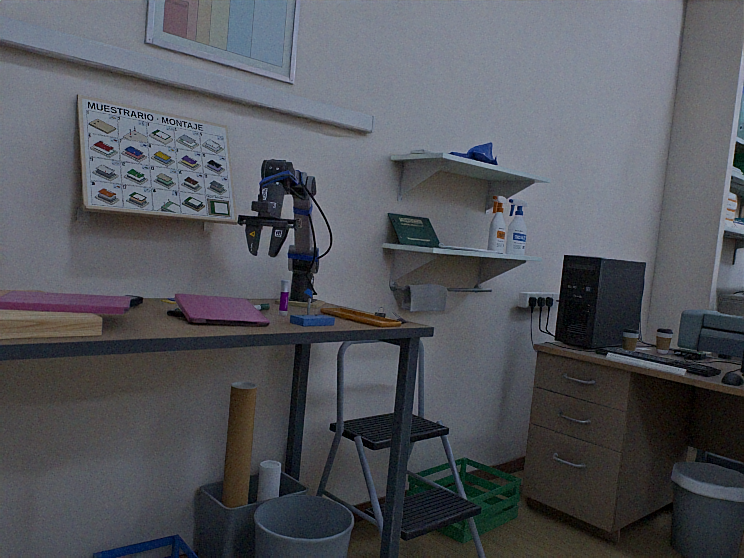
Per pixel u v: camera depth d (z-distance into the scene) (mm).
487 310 2936
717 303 4898
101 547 1828
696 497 2412
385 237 2446
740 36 3727
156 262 1842
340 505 1902
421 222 2524
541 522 2657
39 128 1597
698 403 2871
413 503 2153
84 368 1739
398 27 2368
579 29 3184
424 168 2373
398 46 2379
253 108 1998
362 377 2448
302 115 2083
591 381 2537
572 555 2389
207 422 2015
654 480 2701
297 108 2061
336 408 2376
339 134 2239
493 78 2774
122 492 1852
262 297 2100
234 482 1919
